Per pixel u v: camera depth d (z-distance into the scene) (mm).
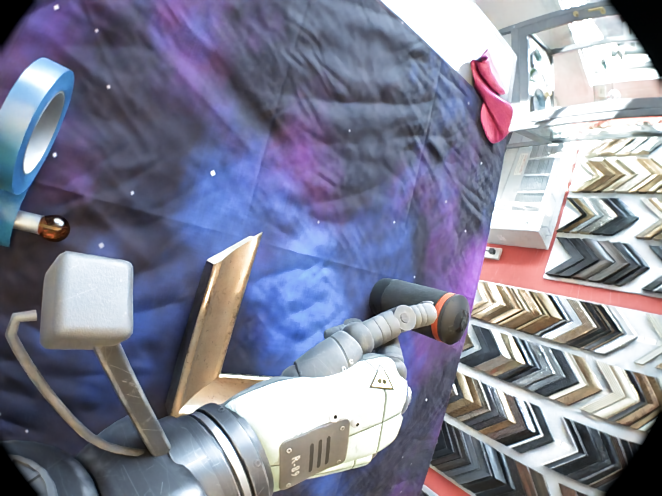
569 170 1792
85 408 283
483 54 588
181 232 321
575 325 1394
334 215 426
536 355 1450
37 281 254
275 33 354
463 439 1478
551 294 1562
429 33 500
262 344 385
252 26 338
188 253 327
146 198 300
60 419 270
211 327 327
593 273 1443
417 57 486
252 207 361
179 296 326
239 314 365
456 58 544
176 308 325
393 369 185
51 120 233
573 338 1372
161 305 317
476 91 584
